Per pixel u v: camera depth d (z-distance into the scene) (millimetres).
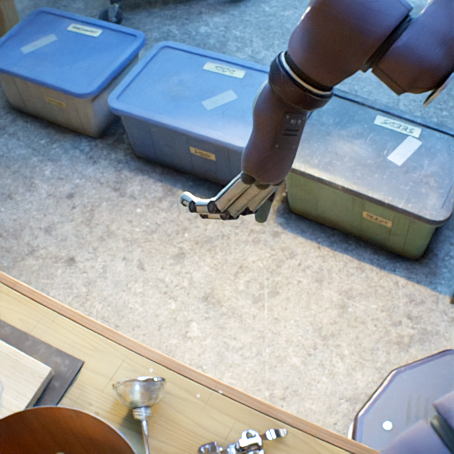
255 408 895
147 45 2869
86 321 990
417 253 2074
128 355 952
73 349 960
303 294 2055
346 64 572
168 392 914
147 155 2401
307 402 1834
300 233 2201
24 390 896
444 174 1977
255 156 640
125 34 2477
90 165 2430
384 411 1545
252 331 1982
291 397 1846
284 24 2927
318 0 544
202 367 1915
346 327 1977
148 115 2172
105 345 963
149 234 2222
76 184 2375
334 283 2075
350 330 1970
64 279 2122
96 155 2461
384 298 2033
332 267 2113
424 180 1965
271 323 1997
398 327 1968
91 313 2040
